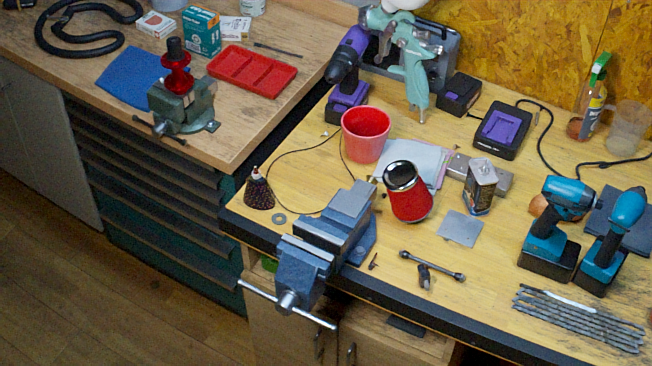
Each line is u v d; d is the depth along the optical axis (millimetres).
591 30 1594
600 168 1590
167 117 1355
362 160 1458
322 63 1691
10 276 1865
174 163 1499
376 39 1664
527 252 1290
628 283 1329
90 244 2048
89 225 2106
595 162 1574
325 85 1793
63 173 1865
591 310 1257
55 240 2022
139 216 1800
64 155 1795
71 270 1950
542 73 1710
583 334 1215
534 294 1267
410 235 1338
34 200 2125
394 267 1269
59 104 1644
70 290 1892
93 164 1674
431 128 1602
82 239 2054
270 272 1441
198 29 1581
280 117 1547
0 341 1681
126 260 2036
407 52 1491
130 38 1631
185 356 1823
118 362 1749
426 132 1588
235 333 1925
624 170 1598
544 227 1263
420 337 1379
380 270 1257
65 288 1892
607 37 1589
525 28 1655
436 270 1281
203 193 1521
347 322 1382
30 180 2014
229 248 1661
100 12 1693
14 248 1950
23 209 2082
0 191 2113
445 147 1559
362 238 1291
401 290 1228
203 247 1744
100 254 2028
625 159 1619
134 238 1899
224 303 1897
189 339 1871
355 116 1482
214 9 1794
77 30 1615
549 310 1242
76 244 2032
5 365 1628
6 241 1962
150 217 1703
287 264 1102
